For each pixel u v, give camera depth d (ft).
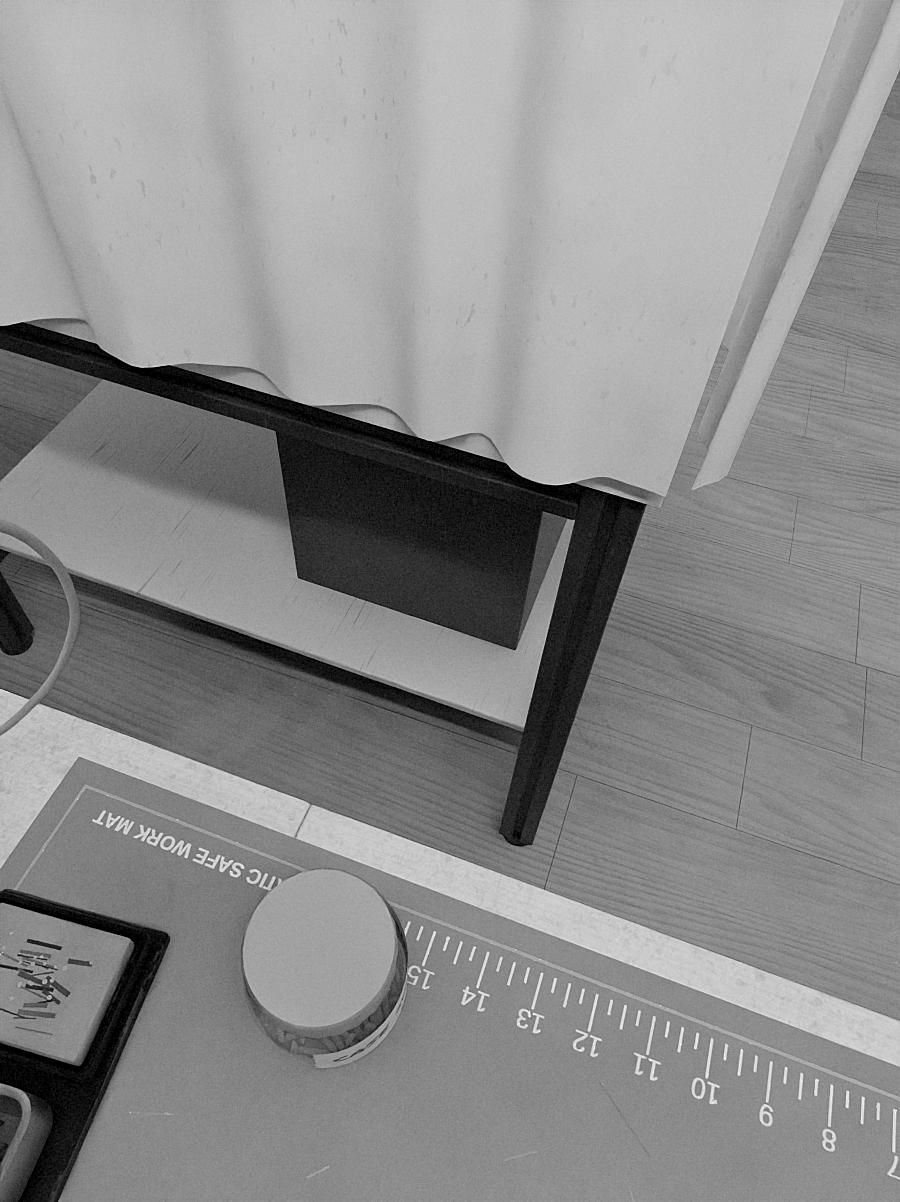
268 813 1.369
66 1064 1.100
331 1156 1.086
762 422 5.748
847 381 6.068
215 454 4.211
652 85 1.265
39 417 5.444
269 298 1.835
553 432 1.784
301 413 2.279
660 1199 1.075
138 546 3.827
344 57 1.444
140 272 1.896
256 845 1.329
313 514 3.364
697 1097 1.146
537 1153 1.099
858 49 1.344
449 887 1.310
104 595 4.606
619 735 4.230
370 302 1.815
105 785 1.378
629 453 1.849
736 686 4.440
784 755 4.206
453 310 1.709
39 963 1.133
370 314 1.839
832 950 3.641
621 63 1.240
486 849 3.841
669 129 1.323
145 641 4.437
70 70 1.573
